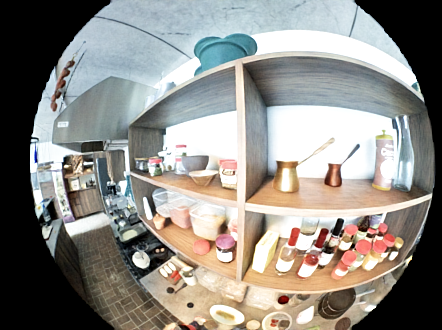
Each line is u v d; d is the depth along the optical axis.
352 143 0.315
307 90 0.276
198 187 0.337
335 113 0.337
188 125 0.692
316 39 0.276
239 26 0.366
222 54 0.250
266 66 0.203
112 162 1.316
